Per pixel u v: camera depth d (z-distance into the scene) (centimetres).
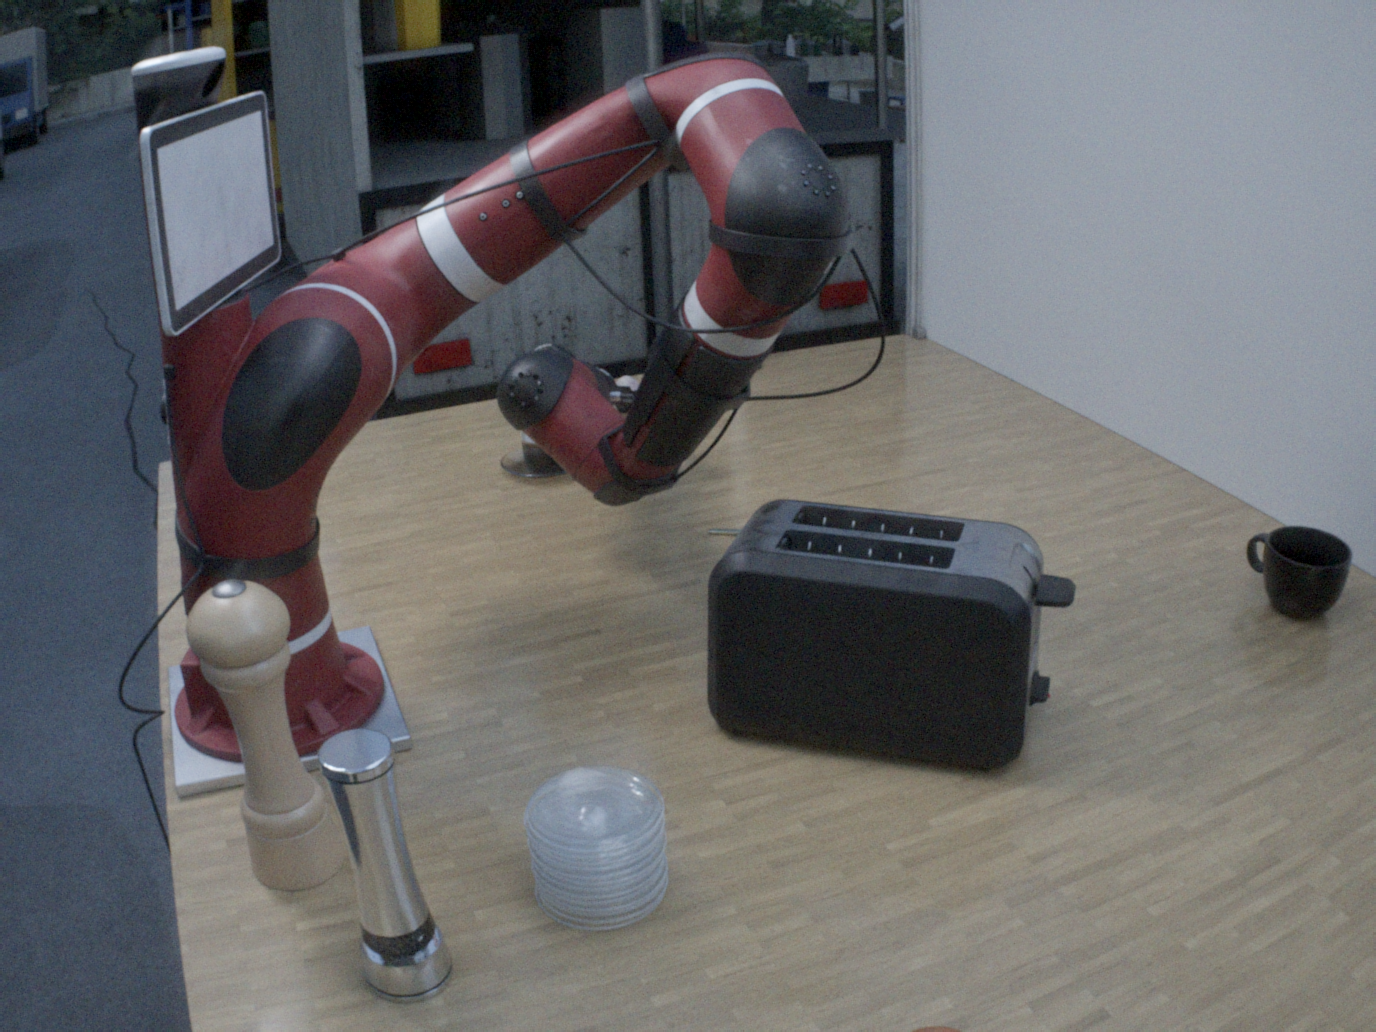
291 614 105.3
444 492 162.5
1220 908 84.0
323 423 97.6
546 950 85.7
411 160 362.6
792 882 91.7
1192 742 104.0
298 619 106.2
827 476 162.0
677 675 119.6
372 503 160.2
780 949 85.0
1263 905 83.4
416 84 481.6
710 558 142.0
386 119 494.4
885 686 101.5
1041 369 187.0
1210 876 87.5
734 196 99.0
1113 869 89.8
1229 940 80.6
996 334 196.5
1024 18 168.8
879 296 384.5
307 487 100.1
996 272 192.6
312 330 97.2
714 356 109.7
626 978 82.9
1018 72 174.0
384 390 105.0
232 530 98.2
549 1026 78.7
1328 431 132.7
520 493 161.1
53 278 739.9
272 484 97.1
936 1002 79.0
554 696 117.0
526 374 130.1
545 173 98.9
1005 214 186.6
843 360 206.4
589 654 123.8
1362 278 121.9
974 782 101.6
